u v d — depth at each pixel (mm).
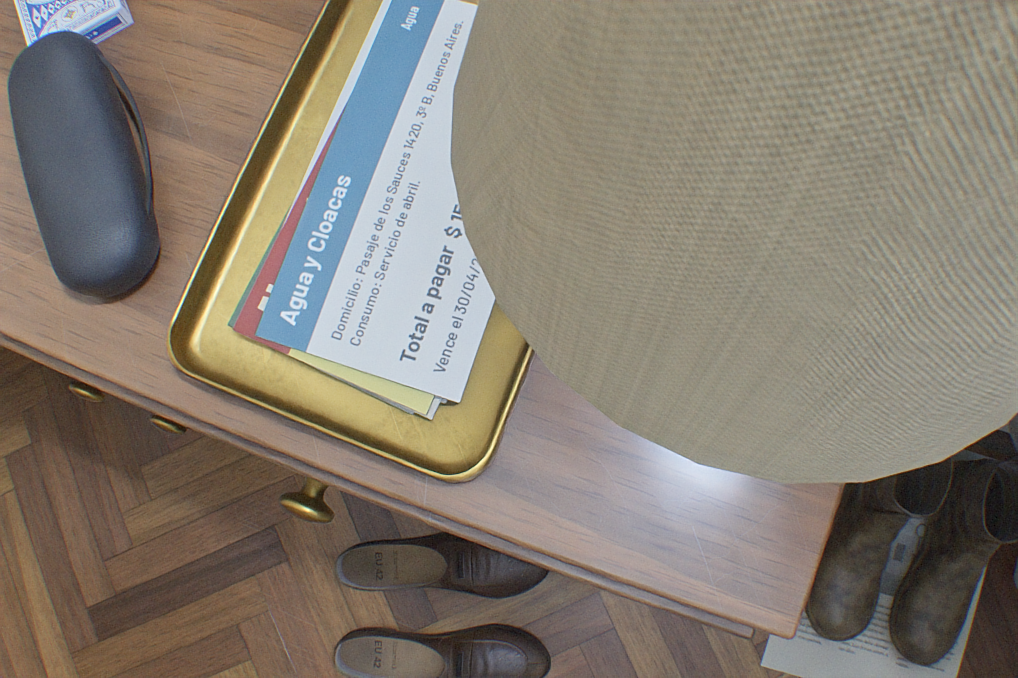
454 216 413
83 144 405
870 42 106
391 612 1184
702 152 143
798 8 109
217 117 449
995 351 166
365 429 407
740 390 201
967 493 1040
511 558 1151
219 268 426
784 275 156
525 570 1148
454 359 399
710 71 128
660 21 130
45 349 428
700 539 391
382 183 419
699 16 123
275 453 430
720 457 241
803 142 127
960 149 113
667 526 393
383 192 418
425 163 420
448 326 402
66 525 1233
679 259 171
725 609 384
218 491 1232
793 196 138
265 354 417
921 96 108
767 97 124
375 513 1214
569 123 171
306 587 1197
